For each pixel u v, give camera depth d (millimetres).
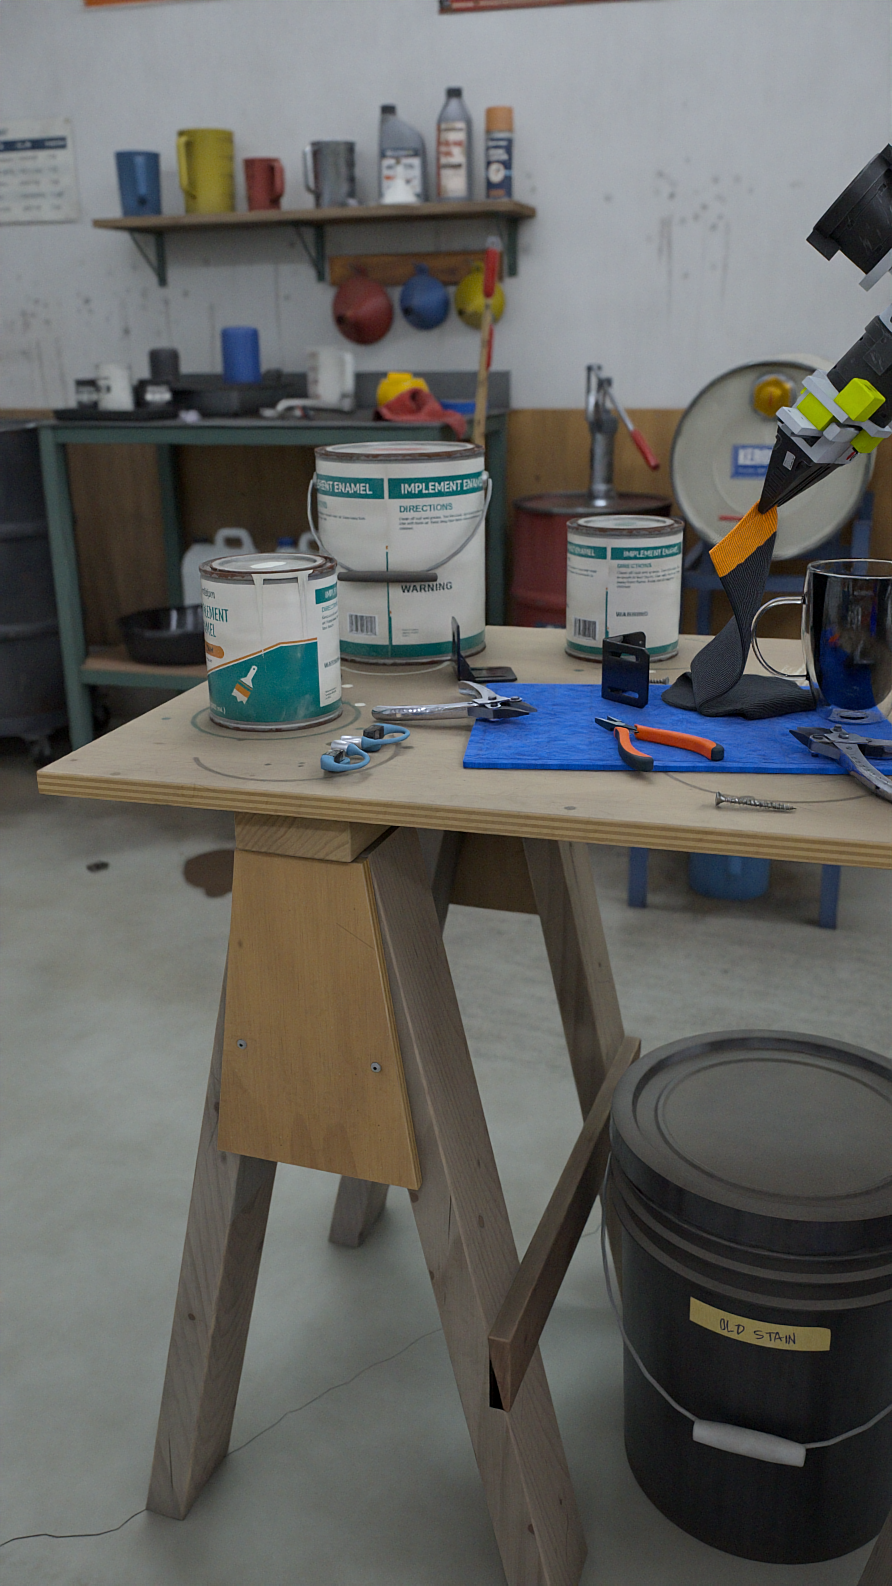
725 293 3047
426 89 3104
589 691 1125
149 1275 1553
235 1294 1171
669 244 3051
